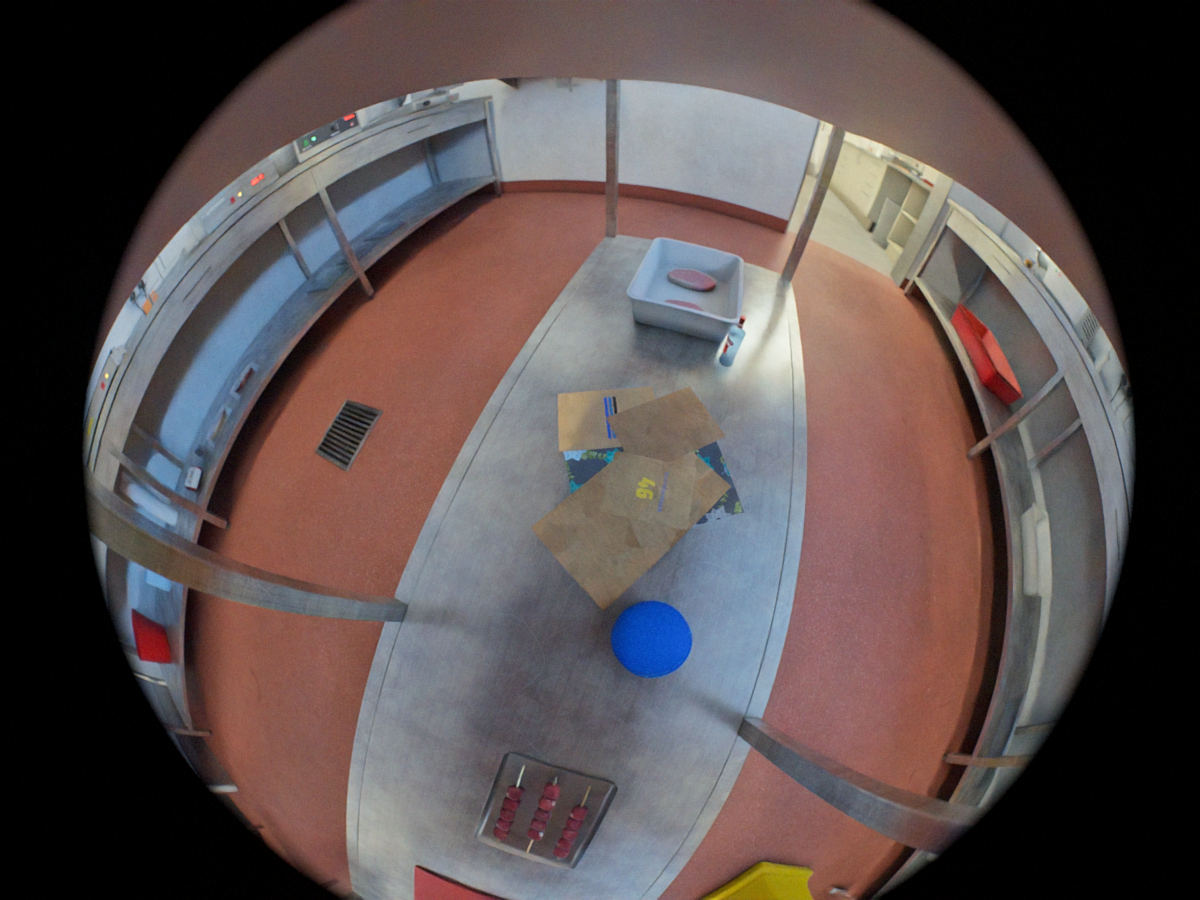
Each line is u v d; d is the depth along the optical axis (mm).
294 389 1034
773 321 880
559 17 52
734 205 1635
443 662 464
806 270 1431
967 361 929
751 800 427
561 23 62
